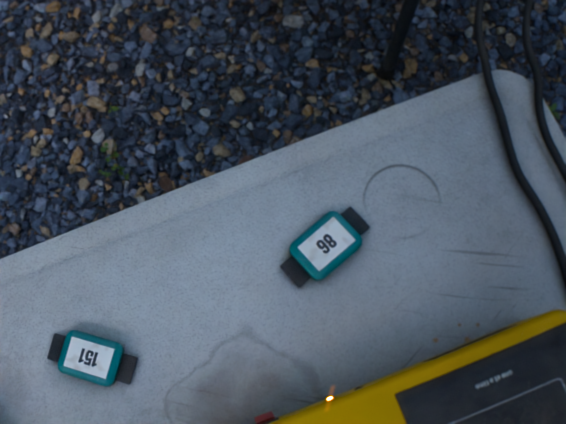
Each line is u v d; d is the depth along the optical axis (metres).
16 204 1.386
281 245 0.482
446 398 0.362
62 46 1.426
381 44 1.208
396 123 0.471
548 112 0.437
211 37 1.315
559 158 0.423
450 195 0.450
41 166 1.386
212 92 1.301
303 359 0.462
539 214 0.424
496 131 0.447
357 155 0.476
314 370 0.459
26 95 1.428
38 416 0.514
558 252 0.415
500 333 0.362
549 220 0.419
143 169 1.303
